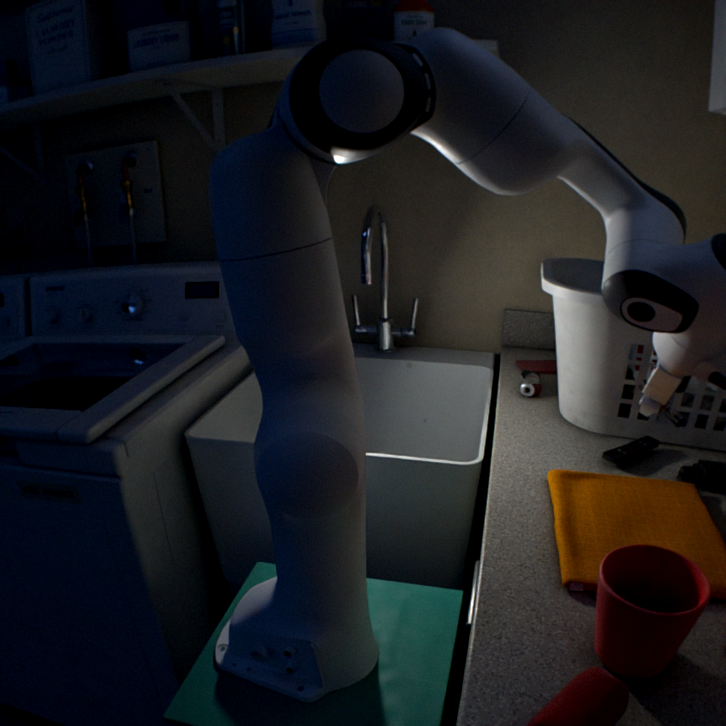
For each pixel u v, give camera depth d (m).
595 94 1.077
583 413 0.980
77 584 1.092
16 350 1.341
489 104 0.464
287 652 0.722
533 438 0.972
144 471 0.991
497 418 1.043
